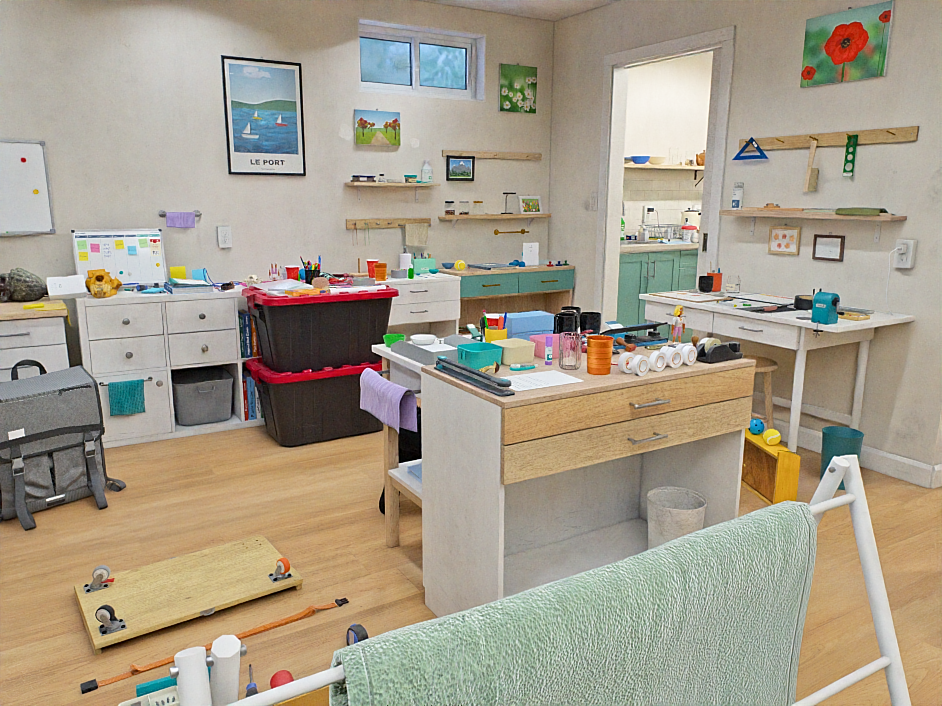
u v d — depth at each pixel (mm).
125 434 3713
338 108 4407
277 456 3573
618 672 535
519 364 2179
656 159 5549
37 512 2955
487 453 1878
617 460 2638
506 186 5115
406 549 2652
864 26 3265
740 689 631
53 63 3643
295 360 3618
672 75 5715
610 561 2419
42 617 2236
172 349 3747
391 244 4743
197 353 3810
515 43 4950
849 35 3325
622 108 4718
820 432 3664
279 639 2122
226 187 4158
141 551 2636
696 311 3543
